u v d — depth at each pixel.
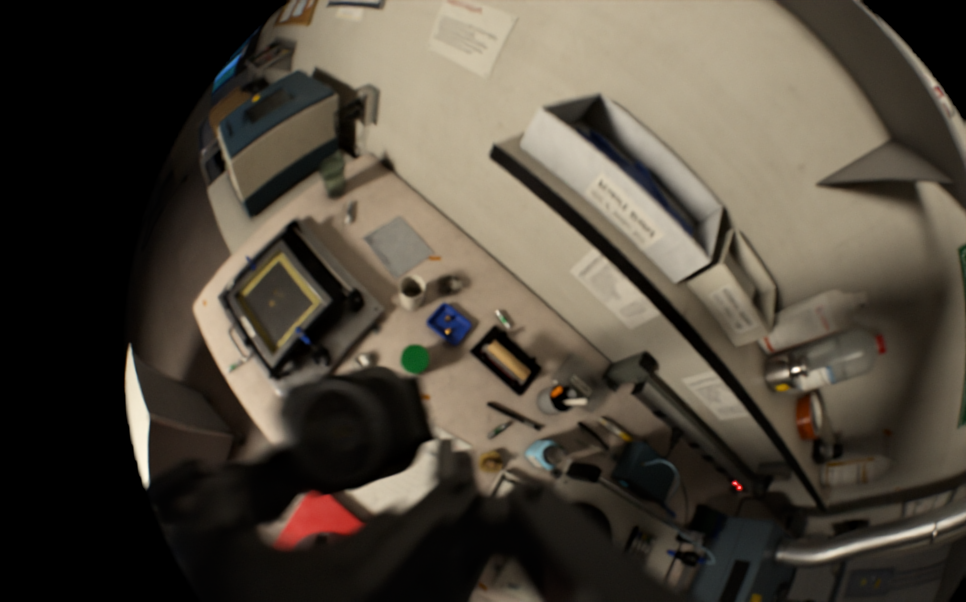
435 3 0.247
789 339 0.392
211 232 0.759
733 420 0.821
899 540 0.348
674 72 0.282
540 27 0.284
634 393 0.786
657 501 0.772
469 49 0.344
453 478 0.067
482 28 0.300
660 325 0.697
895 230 0.243
